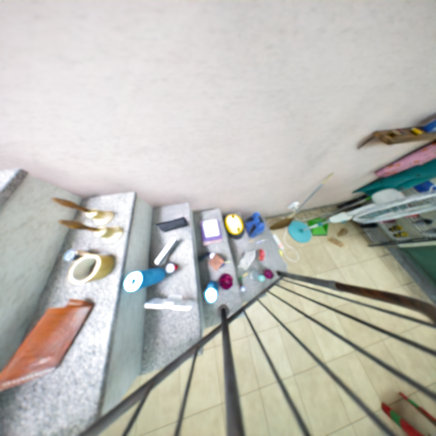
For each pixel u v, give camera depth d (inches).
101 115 11.66
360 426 34.67
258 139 17.95
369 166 34.00
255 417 34.83
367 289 18.68
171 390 36.70
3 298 11.19
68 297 13.49
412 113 19.59
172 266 19.81
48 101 10.11
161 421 33.98
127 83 10.12
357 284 52.40
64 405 10.00
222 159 20.07
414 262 56.40
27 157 13.65
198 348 15.24
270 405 35.95
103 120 12.04
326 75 12.50
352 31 10.09
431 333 45.23
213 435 33.17
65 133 12.36
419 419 35.61
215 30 8.67
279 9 8.44
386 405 36.18
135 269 18.20
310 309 47.56
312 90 13.50
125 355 13.92
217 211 35.68
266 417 34.89
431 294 51.48
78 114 11.24
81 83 9.60
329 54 11.09
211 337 16.90
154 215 26.59
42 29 7.37
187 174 21.59
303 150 22.21
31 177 14.47
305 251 58.63
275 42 9.77
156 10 7.57
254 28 8.94
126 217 18.50
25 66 8.40
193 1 7.55
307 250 58.90
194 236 30.63
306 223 66.11
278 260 49.50
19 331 11.71
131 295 16.48
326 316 46.66
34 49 7.90
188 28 8.37
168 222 22.46
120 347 13.49
